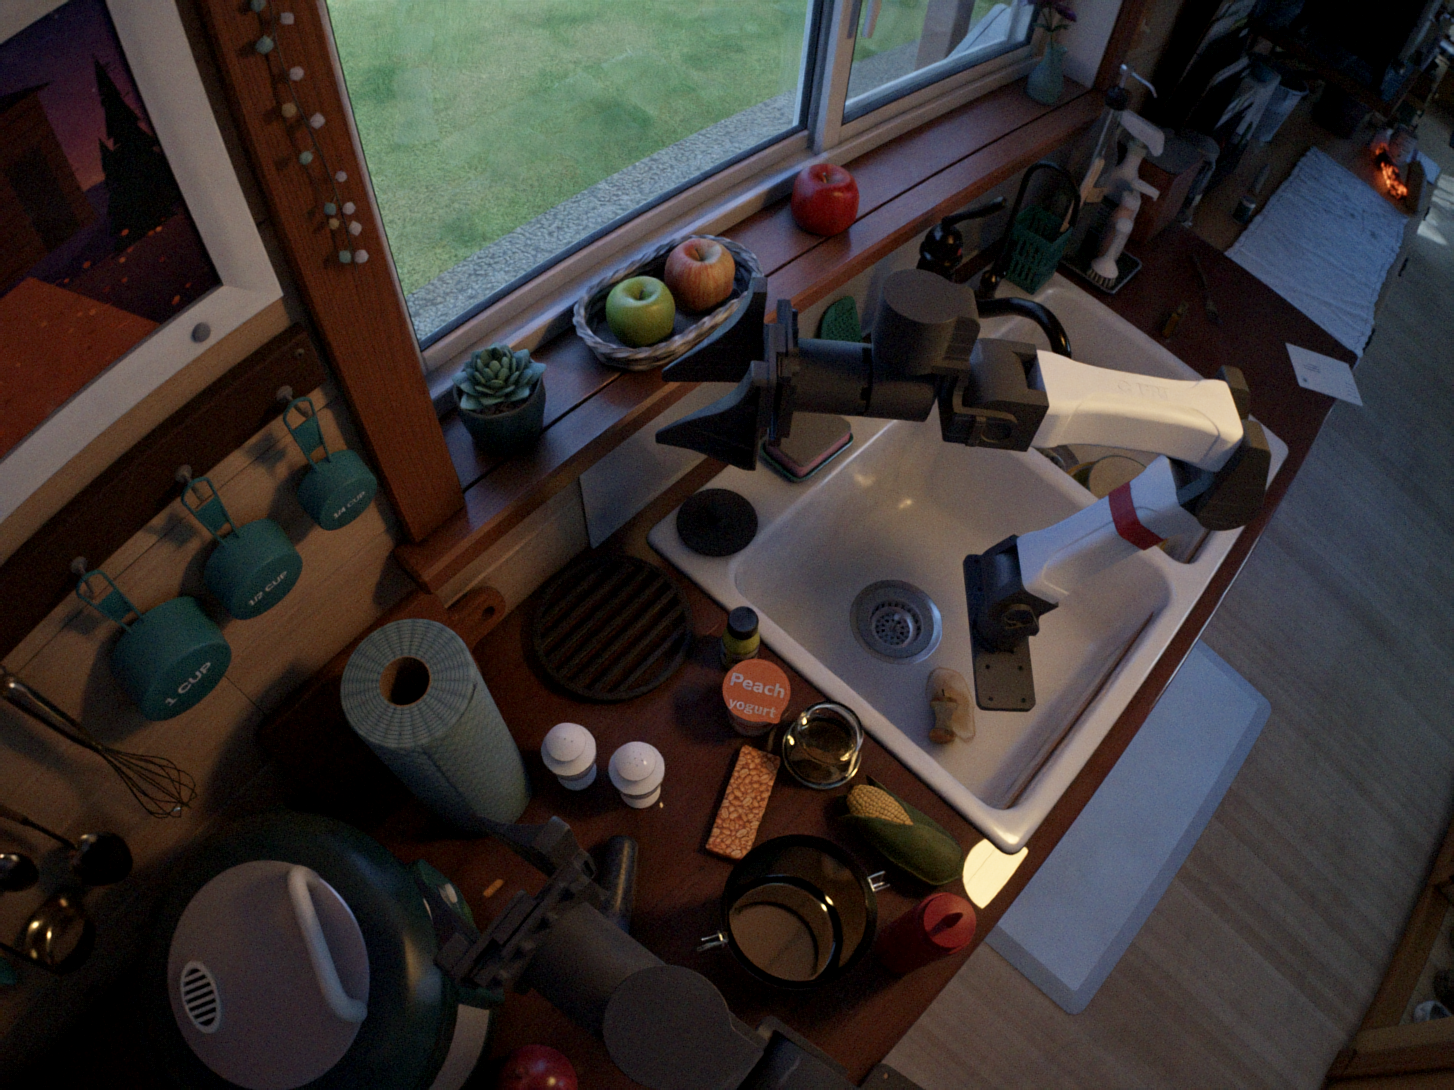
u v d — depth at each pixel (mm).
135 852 702
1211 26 1208
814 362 625
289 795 872
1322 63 1438
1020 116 1129
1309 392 1273
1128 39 1117
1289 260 1495
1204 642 2109
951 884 904
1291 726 2025
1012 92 1162
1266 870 1861
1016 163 1078
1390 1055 1482
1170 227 1428
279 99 366
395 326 559
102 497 446
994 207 893
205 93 323
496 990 426
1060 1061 1667
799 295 913
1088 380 639
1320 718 2041
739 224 958
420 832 890
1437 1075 1294
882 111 1018
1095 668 1205
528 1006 825
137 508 475
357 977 577
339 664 780
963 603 1265
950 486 1275
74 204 312
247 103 353
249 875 600
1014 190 1266
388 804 900
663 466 1050
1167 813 1899
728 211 928
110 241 343
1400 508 2387
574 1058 807
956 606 1263
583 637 996
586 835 903
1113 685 1006
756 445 645
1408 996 1682
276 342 496
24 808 546
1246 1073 1656
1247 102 1425
